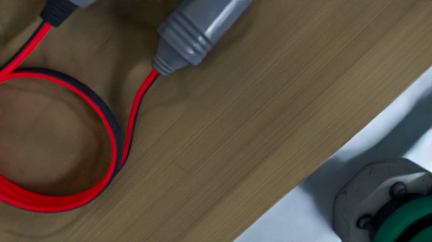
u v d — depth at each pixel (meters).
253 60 0.147
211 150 0.161
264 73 0.150
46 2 0.115
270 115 0.158
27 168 0.151
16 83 0.136
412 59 0.157
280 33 0.144
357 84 0.158
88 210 0.164
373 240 0.355
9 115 0.141
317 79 0.154
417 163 0.418
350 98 0.161
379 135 0.393
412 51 0.156
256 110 0.156
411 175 0.367
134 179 0.161
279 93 0.154
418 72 0.160
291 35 0.145
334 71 0.154
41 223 0.163
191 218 0.175
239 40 0.142
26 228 0.163
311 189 0.409
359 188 0.389
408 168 0.379
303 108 0.159
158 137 0.154
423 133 0.401
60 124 0.145
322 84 0.156
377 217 0.375
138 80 0.143
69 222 0.165
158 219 0.172
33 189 0.156
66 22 0.130
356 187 0.394
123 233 0.172
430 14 0.150
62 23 0.130
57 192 0.158
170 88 0.146
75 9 0.129
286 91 0.155
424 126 0.398
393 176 0.366
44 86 0.138
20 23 0.128
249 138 0.161
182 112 0.151
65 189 0.158
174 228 0.175
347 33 0.148
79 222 0.166
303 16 0.142
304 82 0.154
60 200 0.155
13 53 0.132
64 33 0.132
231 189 0.171
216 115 0.154
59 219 0.164
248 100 0.154
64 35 0.132
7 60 0.132
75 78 0.139
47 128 0.145
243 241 0.426
